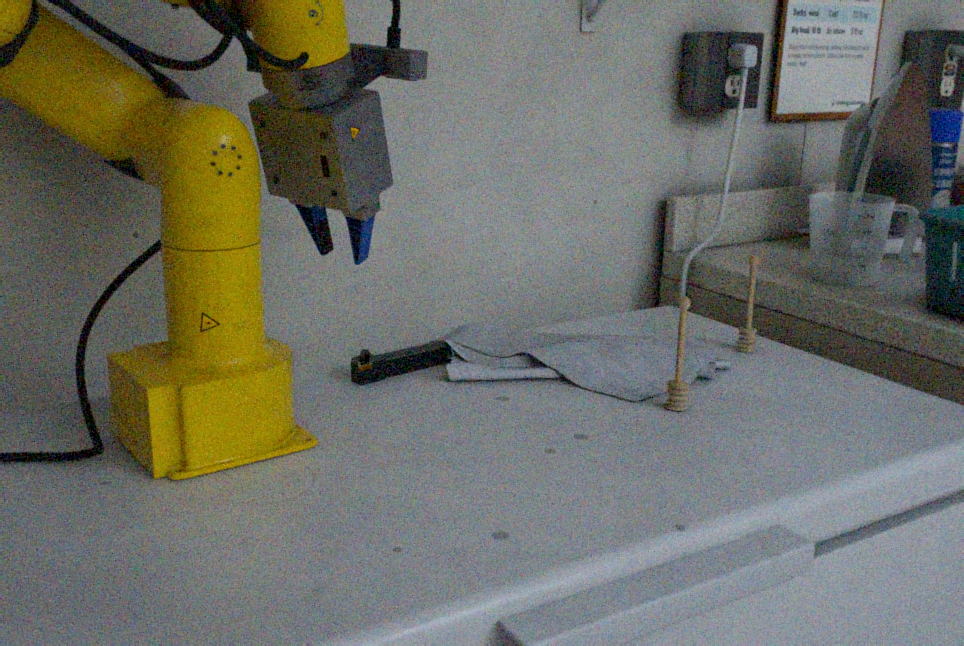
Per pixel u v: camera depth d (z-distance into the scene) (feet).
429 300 4.071
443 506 2.433
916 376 3.565
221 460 2.605
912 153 4.391
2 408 3.293
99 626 1.918
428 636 1.973
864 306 3.722
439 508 2.423
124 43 2.198
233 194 2.516
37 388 3.336
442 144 3.915
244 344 2.645
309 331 3.818
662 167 4.554
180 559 2.166
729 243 4.755
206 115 2.476
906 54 5.213
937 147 4.797
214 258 2.540
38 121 3.127
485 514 2.397
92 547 2.209
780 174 4.980
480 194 4.069
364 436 2.845
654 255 4.669
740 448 2.814
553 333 3.845
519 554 2.216
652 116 4.444
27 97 2.601
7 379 3.278
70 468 2.601
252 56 2.661
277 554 2.195
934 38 5.065
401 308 4.010
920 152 4.398
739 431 2.936
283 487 2.517
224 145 2.462
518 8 3.938
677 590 2.182
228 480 2.550
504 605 2.066
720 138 4.699
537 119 4.122
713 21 4.490
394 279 3.958
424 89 3.811
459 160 3.975
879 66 5.165
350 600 2.023
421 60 2.903
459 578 2.113
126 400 2.634
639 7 4.251
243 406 2.605
